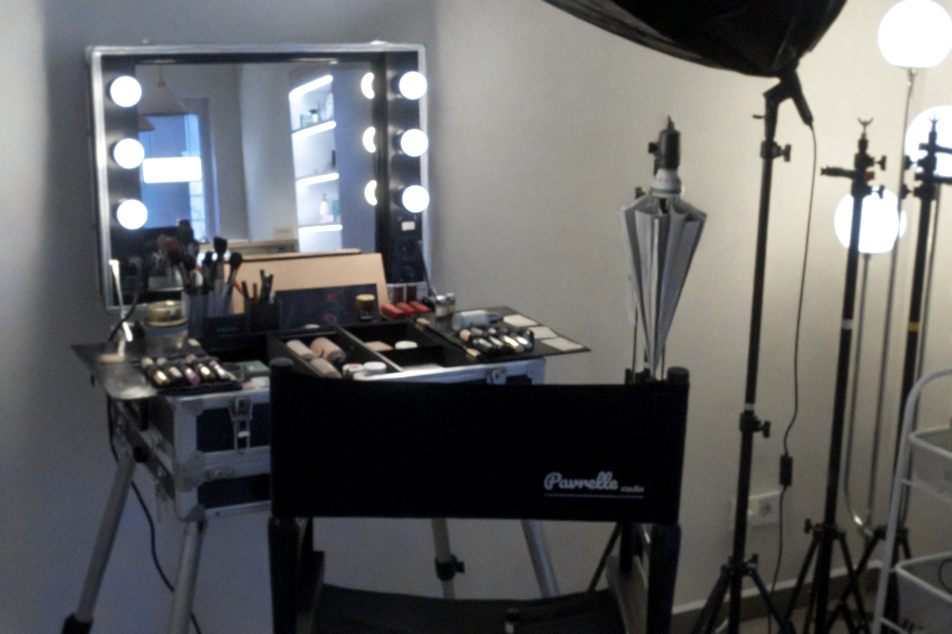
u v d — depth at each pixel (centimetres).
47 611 306.4
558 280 347.7
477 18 322.7
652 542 203.1
